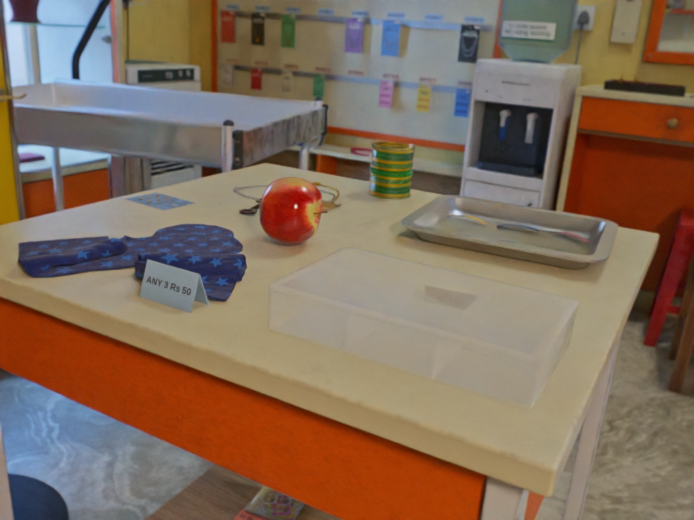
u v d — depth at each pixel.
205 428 0.573
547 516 1.488
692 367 2.231
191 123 1.434
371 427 0.454
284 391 0.484
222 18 3.276
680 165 2.500
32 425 1.693
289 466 0.535
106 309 0.569
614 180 2.628
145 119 1.461
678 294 2.622
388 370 0.498
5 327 0.683
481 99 2.402
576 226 0.880
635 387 2.077
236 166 1.419
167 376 0.579
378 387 0.474
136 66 2.742
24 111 1.551
